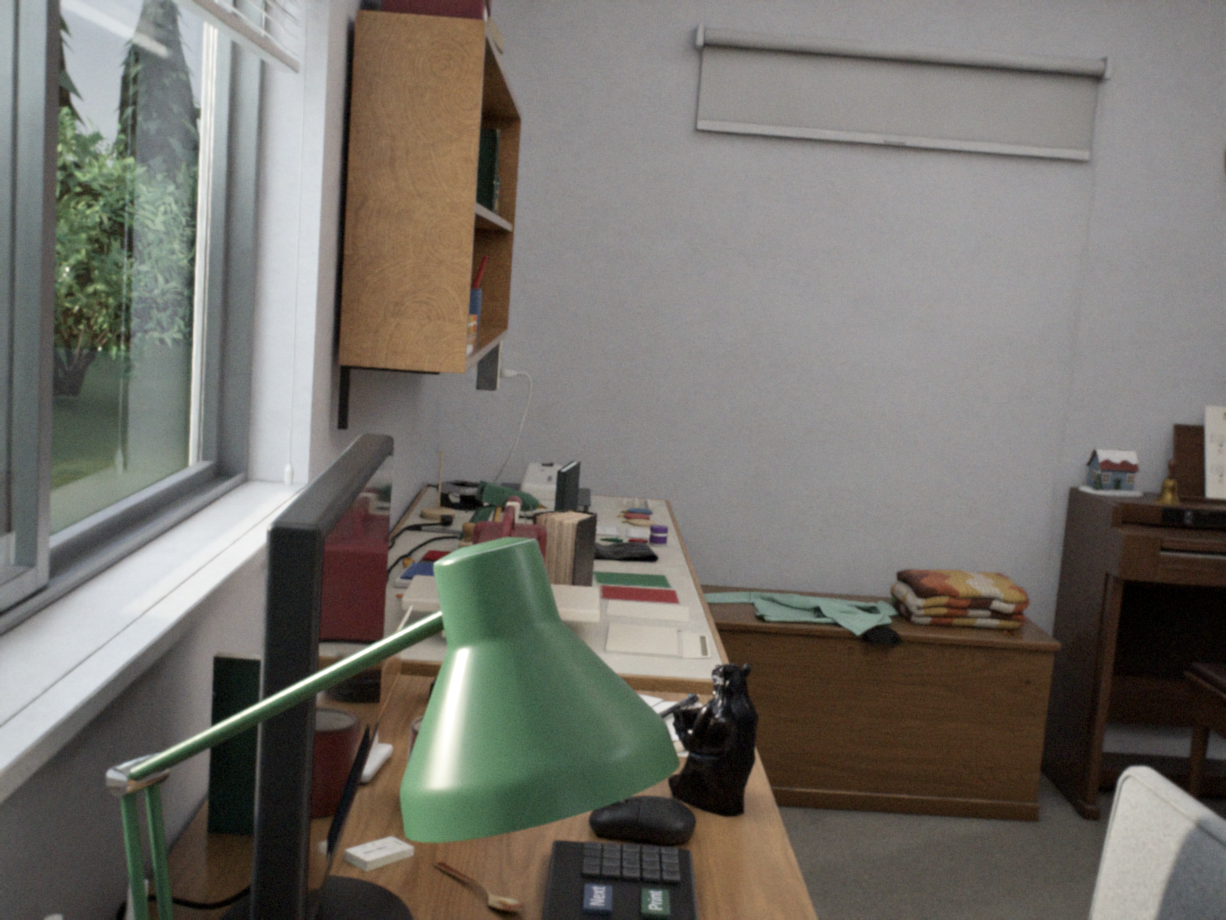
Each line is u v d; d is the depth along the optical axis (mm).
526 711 628
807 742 3589
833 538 3972
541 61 3775
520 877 1342
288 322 1970
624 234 3842
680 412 3912
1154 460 3965
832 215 3850
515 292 3856
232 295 1939
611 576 2638
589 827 1475
